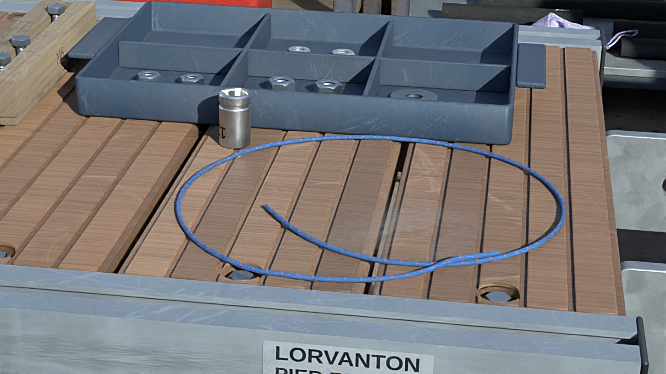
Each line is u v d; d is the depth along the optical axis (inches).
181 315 30.08
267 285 31.59
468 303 30.89
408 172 37.96
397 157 39.40
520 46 44.36
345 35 47.62
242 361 29.94
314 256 32.98
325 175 37.43
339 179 37.21
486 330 30.53
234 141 38.87
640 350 29.16
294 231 33.94
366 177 37.37
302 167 37.90
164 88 40.36
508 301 31.40
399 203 36.05
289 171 37.62
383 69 43.58
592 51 48.29
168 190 37.57
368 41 47.58
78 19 45.41
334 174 37.51
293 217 34.91
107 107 40.82
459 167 38.16
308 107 39.99
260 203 35.64
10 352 30.63
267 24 47.14
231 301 30.87
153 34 48.10
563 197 36.47
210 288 31.25
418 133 39.84
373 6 145.88
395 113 39.71
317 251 33.35
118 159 38.12
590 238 34.19
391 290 31.42
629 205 44.85
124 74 44.16
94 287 31.20
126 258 33.81
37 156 38.18
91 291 31.25
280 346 29.66
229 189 36.42
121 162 37.93
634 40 128.31
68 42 44.47
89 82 40.60
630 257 102.08
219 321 29.87
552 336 30.37
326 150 39.08
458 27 46.99
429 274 32.37
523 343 29.31
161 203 35.74
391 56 46.48
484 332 29.70
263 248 33.24
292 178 37.19
